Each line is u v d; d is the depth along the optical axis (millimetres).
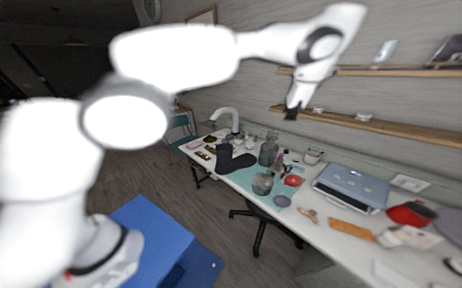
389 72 456
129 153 2120
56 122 174
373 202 499
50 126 172
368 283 382
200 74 215
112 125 144
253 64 913
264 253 943
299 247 939
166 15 1268
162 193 1425
